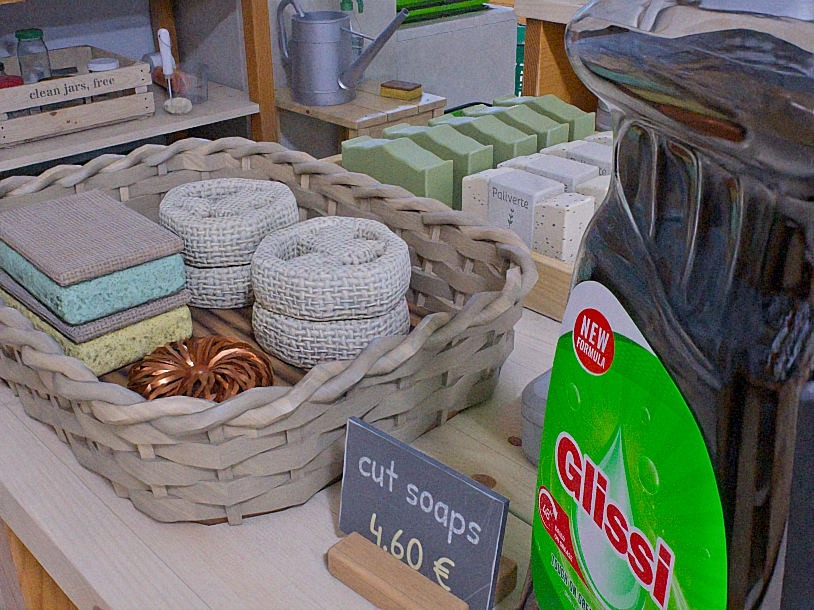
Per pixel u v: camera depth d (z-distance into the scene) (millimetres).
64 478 416
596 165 616
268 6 2296
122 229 492
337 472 407
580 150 628
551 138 701
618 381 232
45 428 451
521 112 724
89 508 398
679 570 217
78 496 405
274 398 356
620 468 237
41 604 616
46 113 1914
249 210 542
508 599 349
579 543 267
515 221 573
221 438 356
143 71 2032
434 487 330
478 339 437
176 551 373
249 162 643
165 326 494
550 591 293
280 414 351
